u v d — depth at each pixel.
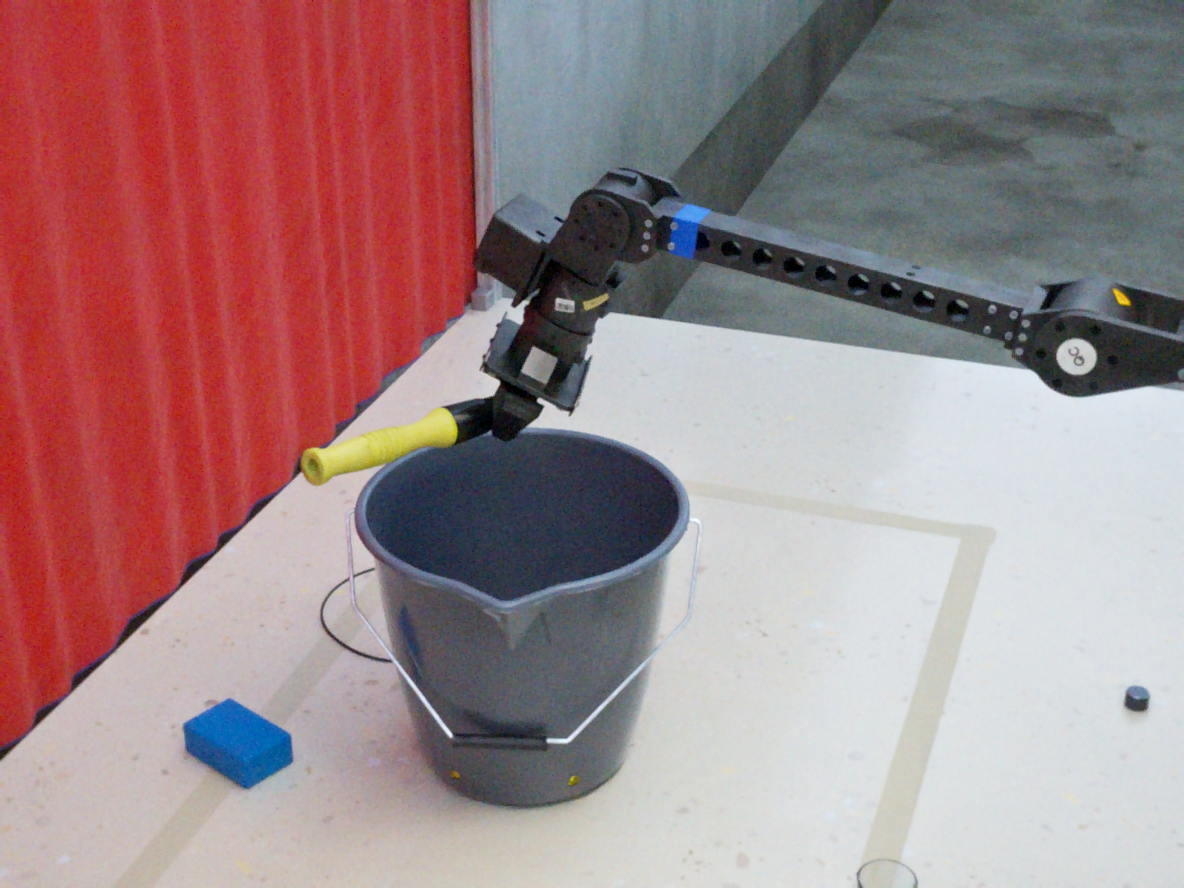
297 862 1.655
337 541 2.164
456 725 1.667
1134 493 2.281
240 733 1.768
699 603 2.047
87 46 1.750
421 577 1.569
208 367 2.076
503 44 3.256
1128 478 2.316
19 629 1.798
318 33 2.199
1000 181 5.569
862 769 1.780
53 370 1.779
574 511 1.834
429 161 2.575
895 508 2.243
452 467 1.803
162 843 1.677
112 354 1.882
